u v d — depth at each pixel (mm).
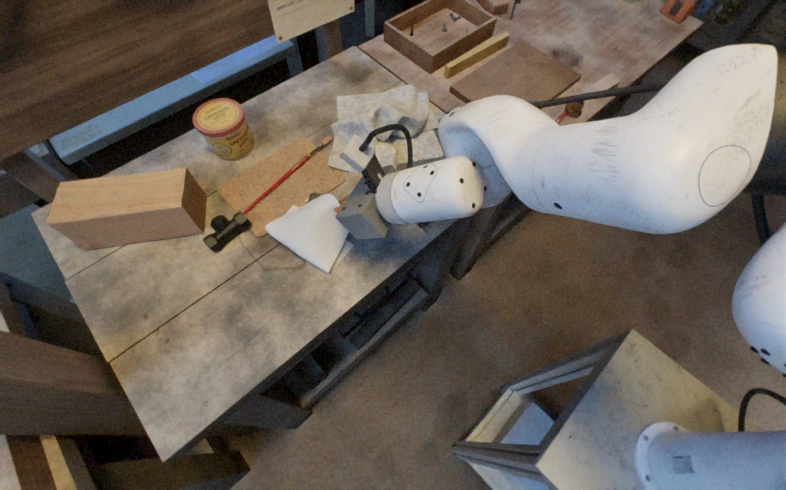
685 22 1117
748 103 218
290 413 1037
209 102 712
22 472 462
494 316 1487
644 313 1509
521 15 1114
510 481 1089
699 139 217
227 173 739
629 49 1047
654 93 2157
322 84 872
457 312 1492
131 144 882
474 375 1376
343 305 613
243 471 1149
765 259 211
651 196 228
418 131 777
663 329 1479
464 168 416
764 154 222
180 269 637
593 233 1687
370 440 1266
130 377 552
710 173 217
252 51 969
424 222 515
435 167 432
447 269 1194
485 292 1536
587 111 921
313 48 1052
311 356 1032
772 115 217
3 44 491
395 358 1399
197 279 629
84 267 634
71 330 892
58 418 486
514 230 1684
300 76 883
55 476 498
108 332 582
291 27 761
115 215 584
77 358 522
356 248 665
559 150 299
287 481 1204
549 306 1513
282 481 1203
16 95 536
